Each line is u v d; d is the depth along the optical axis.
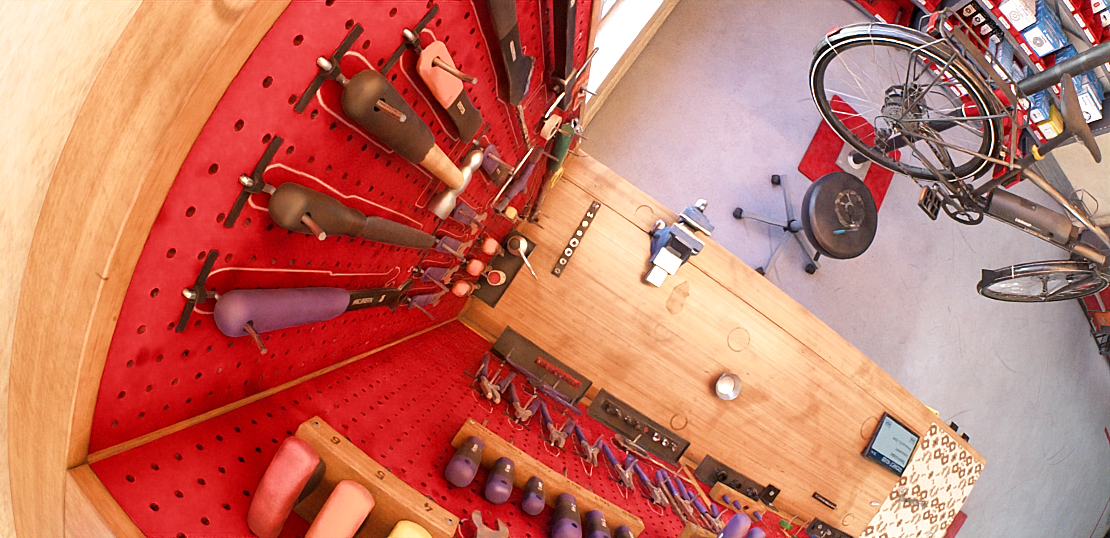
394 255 0.509
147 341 0.184
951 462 1.283
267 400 0.363
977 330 2.182
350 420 0.440
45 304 0.133
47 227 0.135
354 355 0.581
